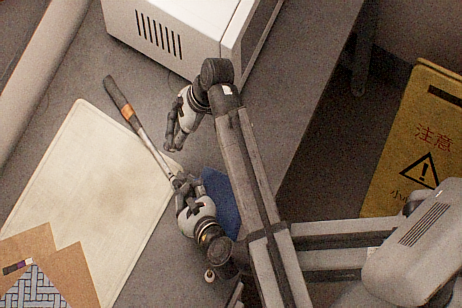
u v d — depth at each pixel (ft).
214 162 9.652
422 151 11.403
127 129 9.740
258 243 8.096
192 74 9.693
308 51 9.943
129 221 9.496
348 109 12.827
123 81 9.887
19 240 9.458
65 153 9.684
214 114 8.637
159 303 9.298
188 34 9.175
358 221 8.223
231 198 9.535
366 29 11.721
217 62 8.737
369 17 11.524
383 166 11.766
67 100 9.842
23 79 9.468
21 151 9.710
